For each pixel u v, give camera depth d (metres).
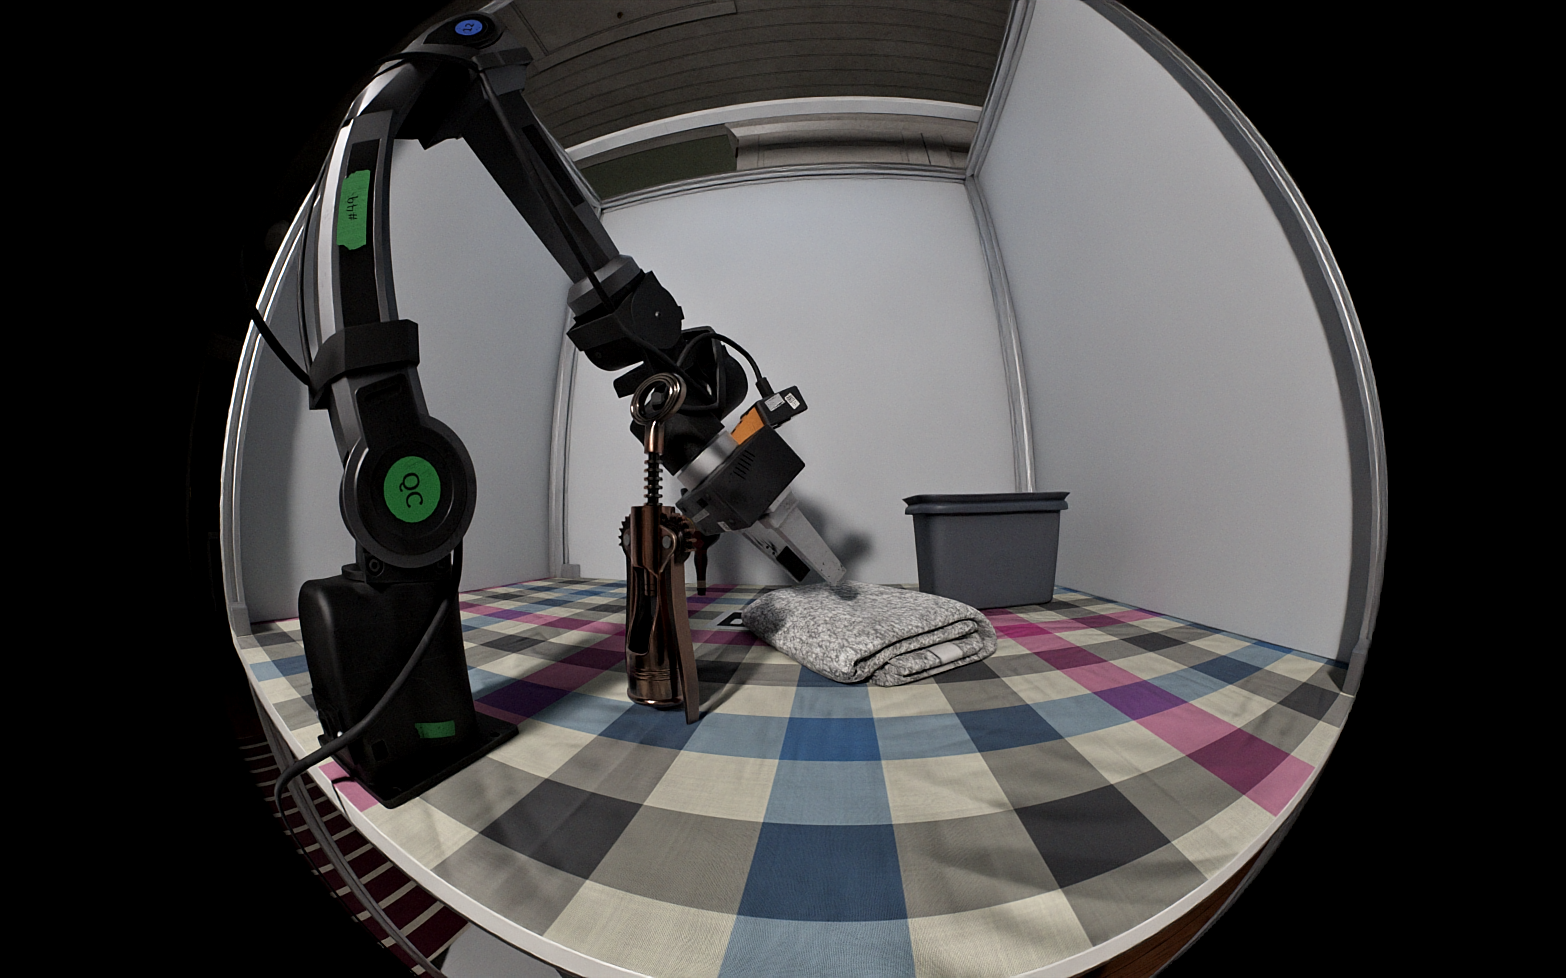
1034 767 0.139
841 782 0.152
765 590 0.683
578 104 1.180
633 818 0.121
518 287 0.621
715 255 0.788
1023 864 0.084
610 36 0.827
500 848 0.085
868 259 0.751
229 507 0.125
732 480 0.273
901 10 0.765
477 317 0.530
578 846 0.099
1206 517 0.265
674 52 0.999
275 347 0.070
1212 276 0.206
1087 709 0.180
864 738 0.191
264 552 0.184
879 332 0.742
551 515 0.766
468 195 0.433
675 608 0.212
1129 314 0.355
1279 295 0.127
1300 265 0.086
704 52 1.022
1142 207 0.271
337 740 0.074
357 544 0.126
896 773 0.155
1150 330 0.323
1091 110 0.271
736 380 0.349
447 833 0.081
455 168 0.381
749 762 0.170
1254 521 0.199
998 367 0.714
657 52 0.982
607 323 0.240
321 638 0.084
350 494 0.098
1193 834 0.059
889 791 0.142
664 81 1.158
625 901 0.078
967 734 0.182
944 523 0.462
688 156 1.525
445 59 0.066
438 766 0.114
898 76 1.143
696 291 0.787
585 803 0.124
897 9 0.763
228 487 0.121
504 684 0.227
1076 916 0.054
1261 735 0.082
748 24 0.887
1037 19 0.234
